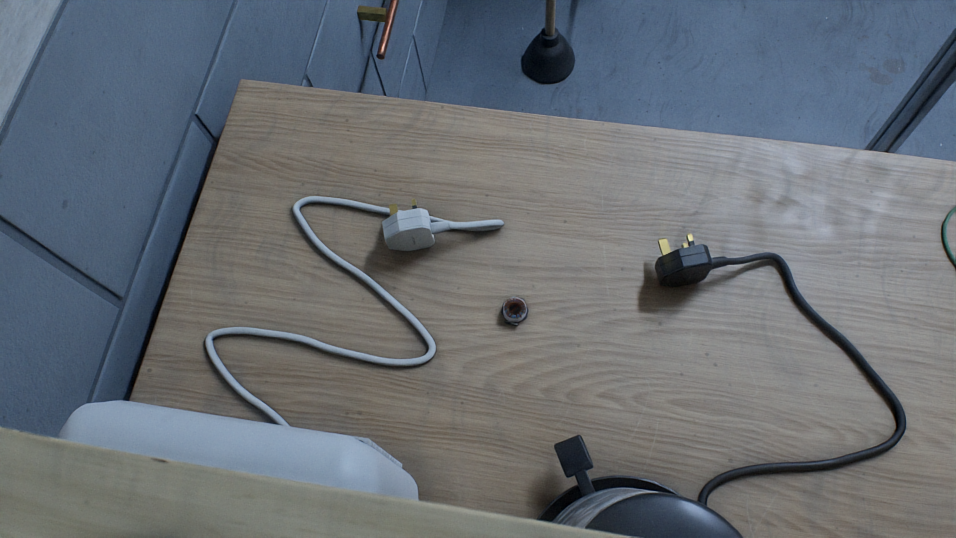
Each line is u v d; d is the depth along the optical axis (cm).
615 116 184.3
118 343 73.1
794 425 66.4
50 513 24.9
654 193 75.5
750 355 68.9
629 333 70.1
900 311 69.8
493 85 189.2
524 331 70.6
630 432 66.7
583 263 73.0
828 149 76.5
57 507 25.0
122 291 72.6
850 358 68.4
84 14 61.5
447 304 72.0
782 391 67.5
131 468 25.4
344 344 70.9
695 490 64.6
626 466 65.6
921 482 64.1
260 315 72.3
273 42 98.2
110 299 71.4
